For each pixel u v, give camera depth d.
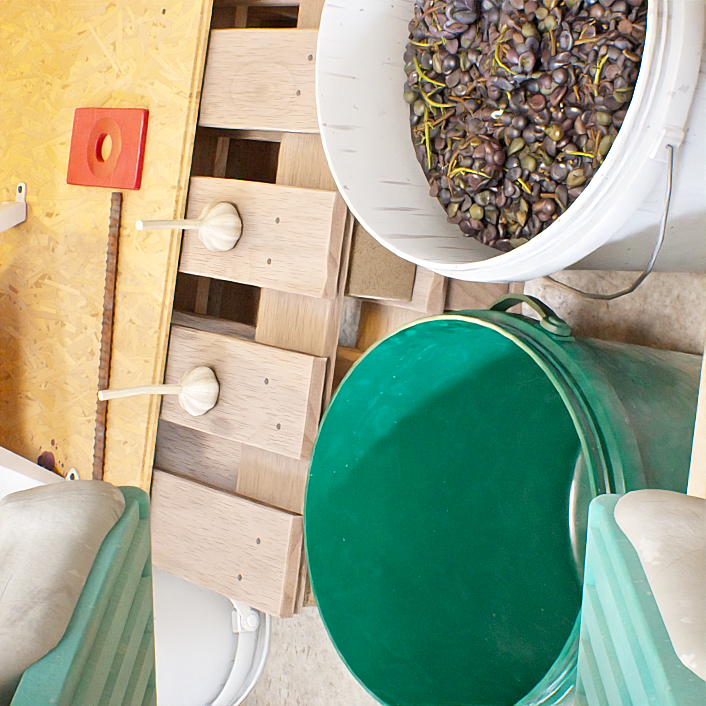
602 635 0.143
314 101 1.591
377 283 1.630
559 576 1.648
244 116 1.670
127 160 1.775
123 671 0.138
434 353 1.461
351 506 1.507
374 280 1.627
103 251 1.813
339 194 1.565
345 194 1.414
